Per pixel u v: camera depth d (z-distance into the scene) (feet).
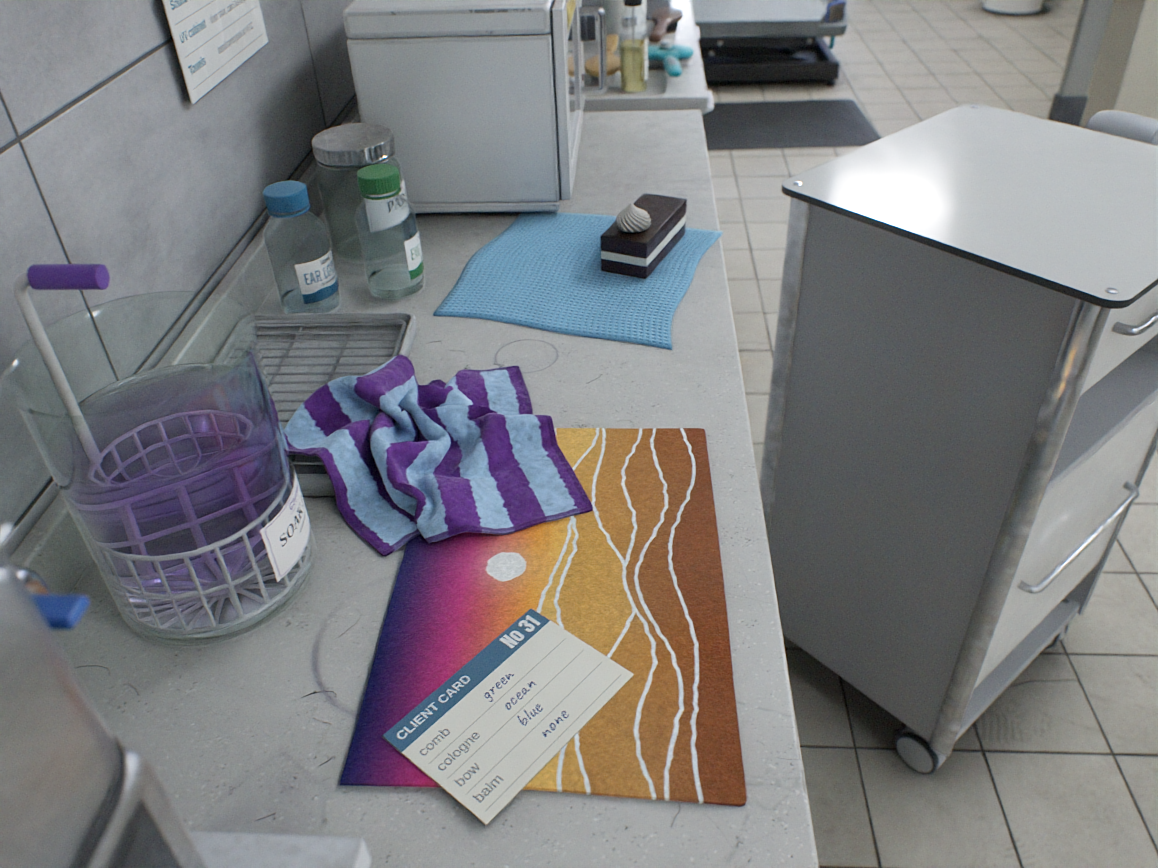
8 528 0.708
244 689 1.847
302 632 1.960
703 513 2.199
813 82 14.199
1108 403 4.025
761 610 1.964
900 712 4.724
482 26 3.171
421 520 2.163
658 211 3.264
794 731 1.726
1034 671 5.322
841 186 3.783
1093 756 4.876
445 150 3.446
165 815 0.924
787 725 1.736
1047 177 3.783
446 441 2.354
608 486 2.288
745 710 1.766
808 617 4.976
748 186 11.078
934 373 3.677
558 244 3.397
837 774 4.845
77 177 2.195
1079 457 3.742
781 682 1.814
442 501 2.157
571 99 4.225
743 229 10.136
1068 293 3.069
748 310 8.727
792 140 12.173
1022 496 3.580
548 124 3.366
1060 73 14.124
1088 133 4.161
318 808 1.634
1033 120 4.318
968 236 3.379
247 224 3.148
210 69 2.805
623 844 1.562
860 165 3.955
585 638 1.905
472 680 1.823
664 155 4.084
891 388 3.876
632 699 1.781
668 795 1.619
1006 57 14.882
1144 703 5.125
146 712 1.811
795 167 11.501
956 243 3.337
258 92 3.234
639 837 1.571
